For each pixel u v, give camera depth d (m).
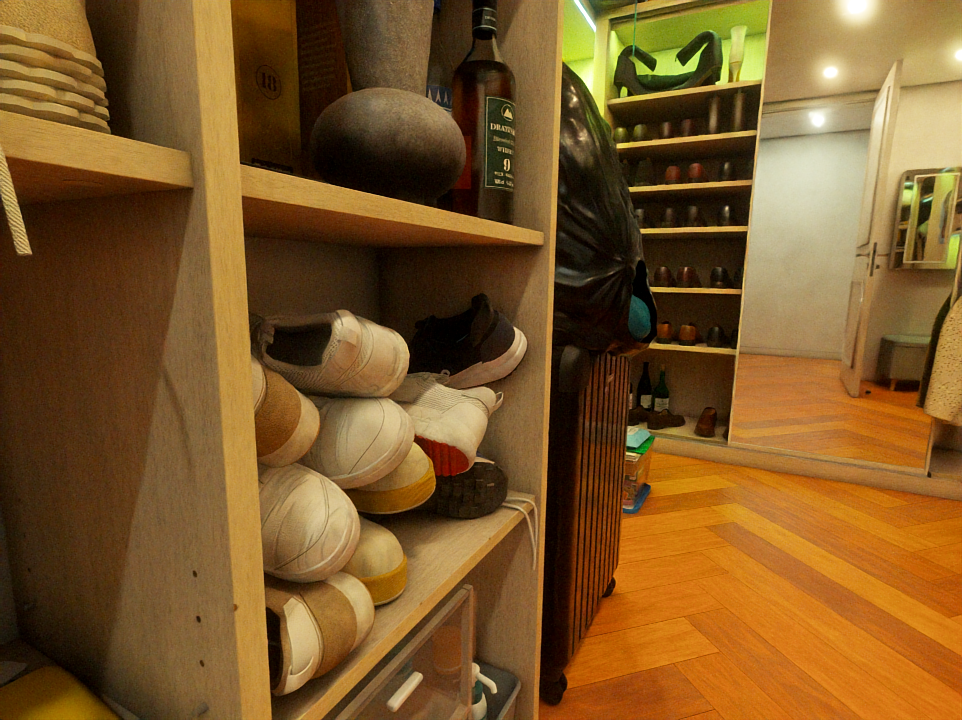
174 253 0.299
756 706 1.068
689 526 1.845
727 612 1.370
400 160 0.504
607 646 1.236
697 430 2.635
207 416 0.306
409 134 0.496
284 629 0.385
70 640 0.430
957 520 1.926
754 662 1.192
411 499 0.558
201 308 0.295
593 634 1.277
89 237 0.337
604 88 2.508
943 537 1.795
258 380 0.374
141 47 0.288
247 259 0.655
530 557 0.822
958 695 1.105
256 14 0.537
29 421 0.410
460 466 0.623
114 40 0.298
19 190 0.303
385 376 0.498
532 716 0.862
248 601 0.328
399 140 0.495
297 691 0.418
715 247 2.801
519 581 0.837
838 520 1.910
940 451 2.431
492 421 0.820
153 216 0.303
